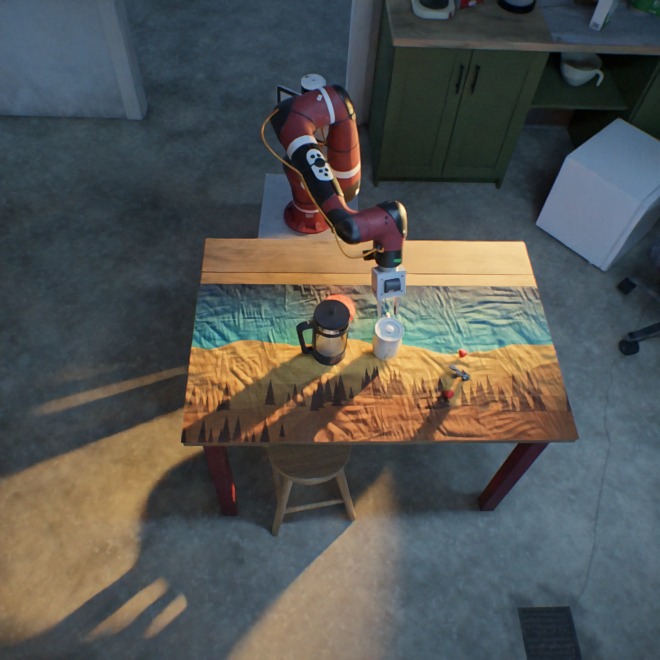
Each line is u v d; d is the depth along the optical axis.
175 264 3.073
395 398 1.845
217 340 1.927
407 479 2.502
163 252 3.113
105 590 2.202
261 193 3.393
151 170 3.448
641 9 2.907
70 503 2.370
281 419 1.785
